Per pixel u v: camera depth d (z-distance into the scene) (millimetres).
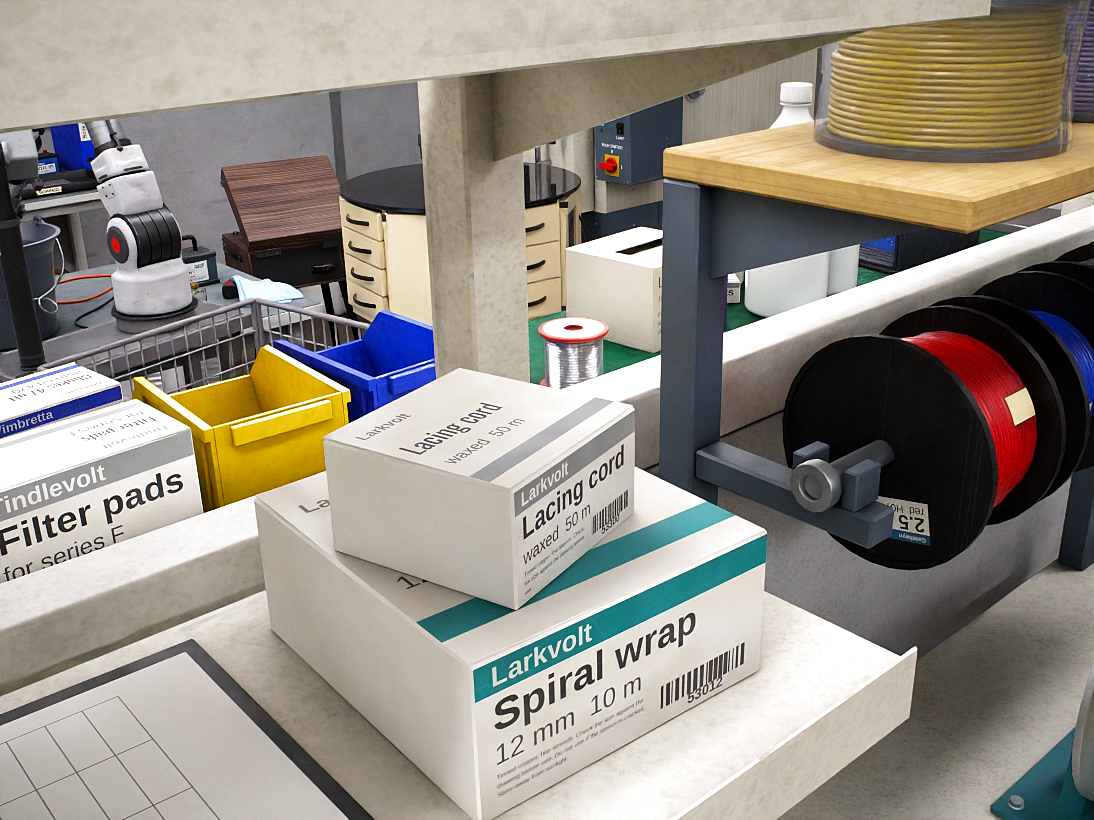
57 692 496
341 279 4363
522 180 619
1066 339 785
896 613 1161
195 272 2940
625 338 1143
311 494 518
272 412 808
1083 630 1179
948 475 680
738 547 470
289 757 454
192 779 442
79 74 208
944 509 689
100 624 580
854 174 613
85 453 712
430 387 498
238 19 225
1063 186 615
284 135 5304
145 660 517
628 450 478
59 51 205
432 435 451
